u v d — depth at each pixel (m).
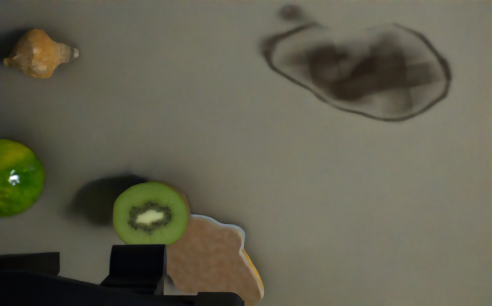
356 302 0.449
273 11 0.349
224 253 0.437
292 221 0.424
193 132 0.405
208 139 0.405
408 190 0.389
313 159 0.394
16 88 0.422
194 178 0.425
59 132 0.433
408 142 0.372
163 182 0.412
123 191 0.447
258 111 0.385
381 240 0.414
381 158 0.382
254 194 0.420
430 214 0.394
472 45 0.332
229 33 0.363
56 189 0.462
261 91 0.378
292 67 0.364
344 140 0.381
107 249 0.482
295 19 0.349
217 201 0.431
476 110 0.351
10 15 0.393
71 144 0.436
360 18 0.339
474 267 0.407
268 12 0.350
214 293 0.176
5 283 0.155
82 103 0.415
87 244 0.485
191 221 0.432
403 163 0.380
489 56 0.333
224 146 0.405
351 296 0.447
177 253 0.451
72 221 0.475
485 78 0.340
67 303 0.155
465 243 0.399
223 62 0.374
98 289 0.154
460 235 0.397
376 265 0.426
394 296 0.437
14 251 0.510
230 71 0.376
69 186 0.457
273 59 0.365
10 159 0.407
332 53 0.353
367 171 0.389
